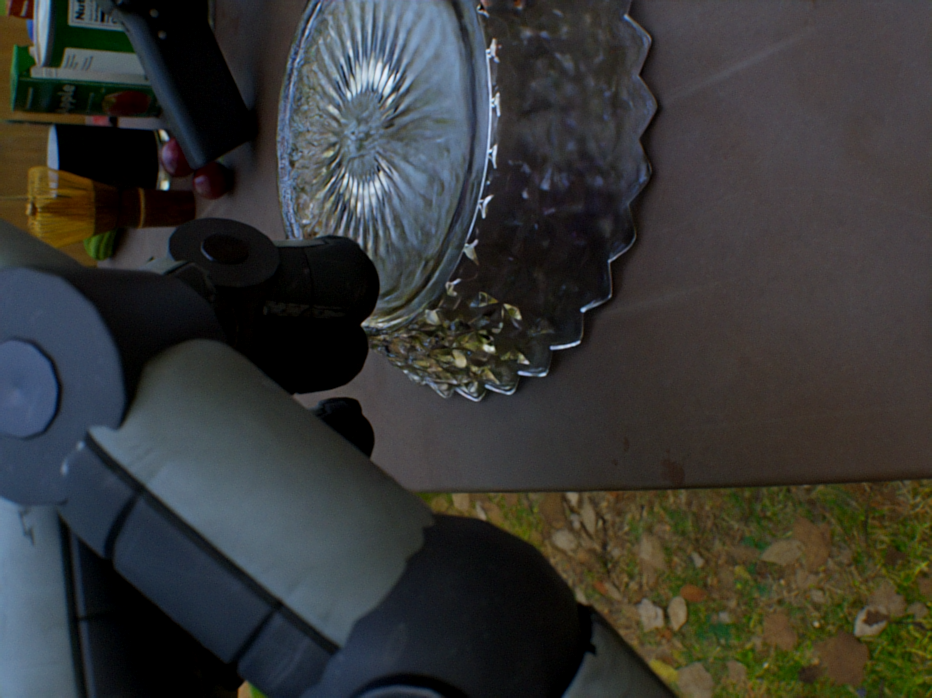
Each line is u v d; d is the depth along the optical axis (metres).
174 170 0.443
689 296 0.203
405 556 0.083
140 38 0.382
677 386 0.209
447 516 0.093
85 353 0.080
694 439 0.205
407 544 0.084
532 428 0.260
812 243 0.172
